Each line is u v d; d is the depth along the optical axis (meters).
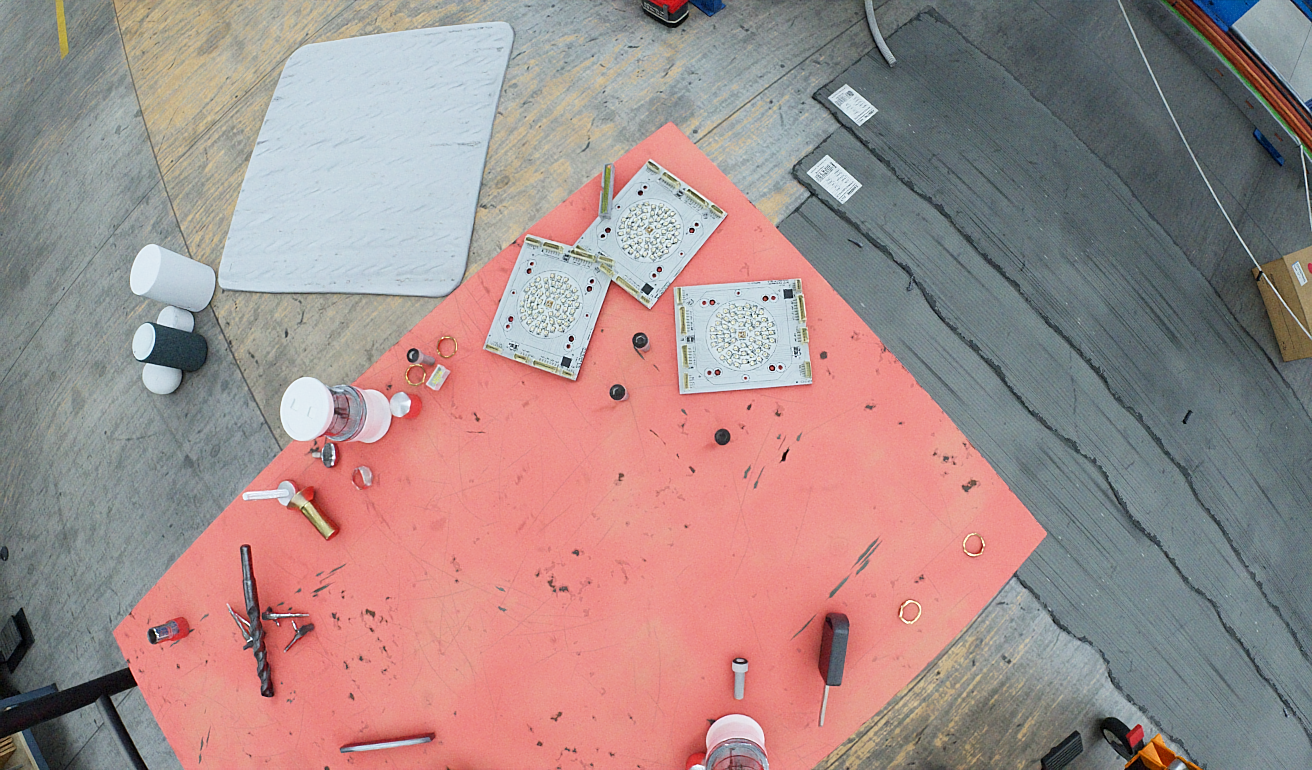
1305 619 0.919
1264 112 0.814
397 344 0.439
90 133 1.221
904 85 1.232
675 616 0.393
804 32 1.273
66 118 1.242
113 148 1.204
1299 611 0.925
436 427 0.424
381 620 0.383
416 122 1.192
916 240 1.137
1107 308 1.108
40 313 1.069
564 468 0.419
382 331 1.079
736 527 0.410
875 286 1.114
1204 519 0.993
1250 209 1.197
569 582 0.397
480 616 0.388
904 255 1.128
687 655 0.386
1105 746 0.880
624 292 0.453
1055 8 1.334
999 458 1.033
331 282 1.093
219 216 1.143
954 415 1.053
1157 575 0.968
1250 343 1.098
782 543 0.408
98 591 0.897
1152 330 1.098
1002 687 0.922
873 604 0.396
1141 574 0.970
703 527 0.410
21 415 0.992
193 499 0.973
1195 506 1.000
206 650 0.364
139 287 0.907
